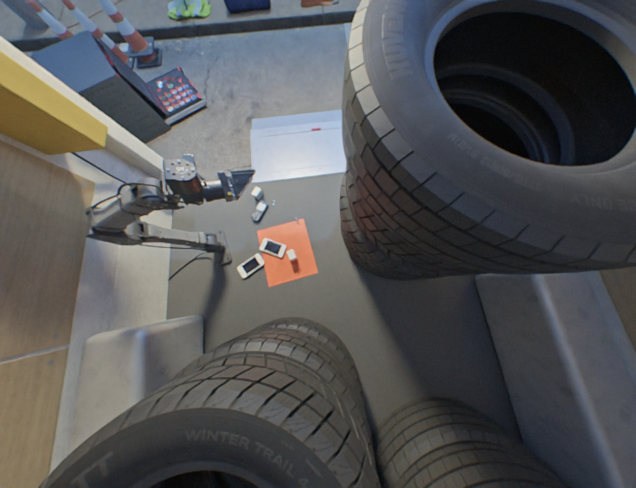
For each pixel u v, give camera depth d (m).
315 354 0.484
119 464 0.247
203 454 0.254
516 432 0.767
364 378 0.807
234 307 0.868
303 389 0.331
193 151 1.768
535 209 0.185
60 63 1.366
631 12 0.277
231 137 1.806
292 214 0.973
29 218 0.495
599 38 0.297
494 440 0.581
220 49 2.060
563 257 0.192
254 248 0.931
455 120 0.208
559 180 0.191
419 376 0.810
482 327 0.857
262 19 2.048
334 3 2.088
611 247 0.182
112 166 0.718
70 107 0.485
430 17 0.270
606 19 0.288
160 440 0.253
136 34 1.820
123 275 0.706
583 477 0.560
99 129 0.544
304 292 0.885
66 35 1.748
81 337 0.567
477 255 0.247
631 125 0.353
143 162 0.800
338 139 1.771
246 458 0.250
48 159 0.547
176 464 0.262
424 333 0.849
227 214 0.970
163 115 1.857
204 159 1.750
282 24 2.102
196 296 0.878
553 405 0.616
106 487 0.245
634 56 0.277
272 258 0.919
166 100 1.781
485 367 0.820
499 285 0.756
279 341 0.484
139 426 0.260
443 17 0.285
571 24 0.307
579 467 0.567
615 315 0.576
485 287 0.827
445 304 0.878
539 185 0.187
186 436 0.254
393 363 0.821
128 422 0.265
